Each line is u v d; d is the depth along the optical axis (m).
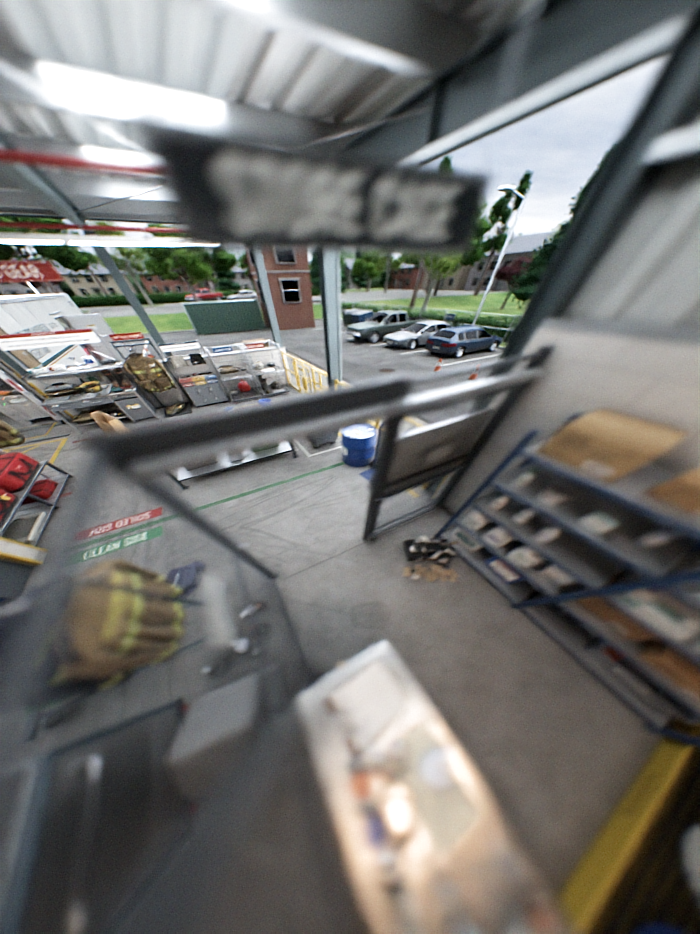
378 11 1.052
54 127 1.907
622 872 1.066
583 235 1.129
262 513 2.925
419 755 0.941
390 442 1.333
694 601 1.004
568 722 1.506
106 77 1.405
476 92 1.205
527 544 1.600
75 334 4.020
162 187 0.550
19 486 2.758
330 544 2.560
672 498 0.982
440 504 2.801
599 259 1.165
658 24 0.770
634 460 0.997
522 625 1.928
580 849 1.173
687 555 1.272
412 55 1.177
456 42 1.205
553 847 1.178
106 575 0.923
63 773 0.862
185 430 0.741
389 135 1.628
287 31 1.010
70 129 1.883
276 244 0.709
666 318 1.067
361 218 0.750
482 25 1.220
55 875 0.733
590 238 1.116
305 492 3.200
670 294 1.049
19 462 2.893
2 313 4.863
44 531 2.782
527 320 1.459
